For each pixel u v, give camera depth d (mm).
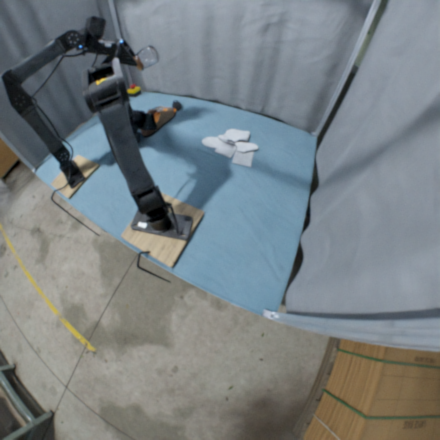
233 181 601
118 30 608
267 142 724
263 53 575
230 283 436
